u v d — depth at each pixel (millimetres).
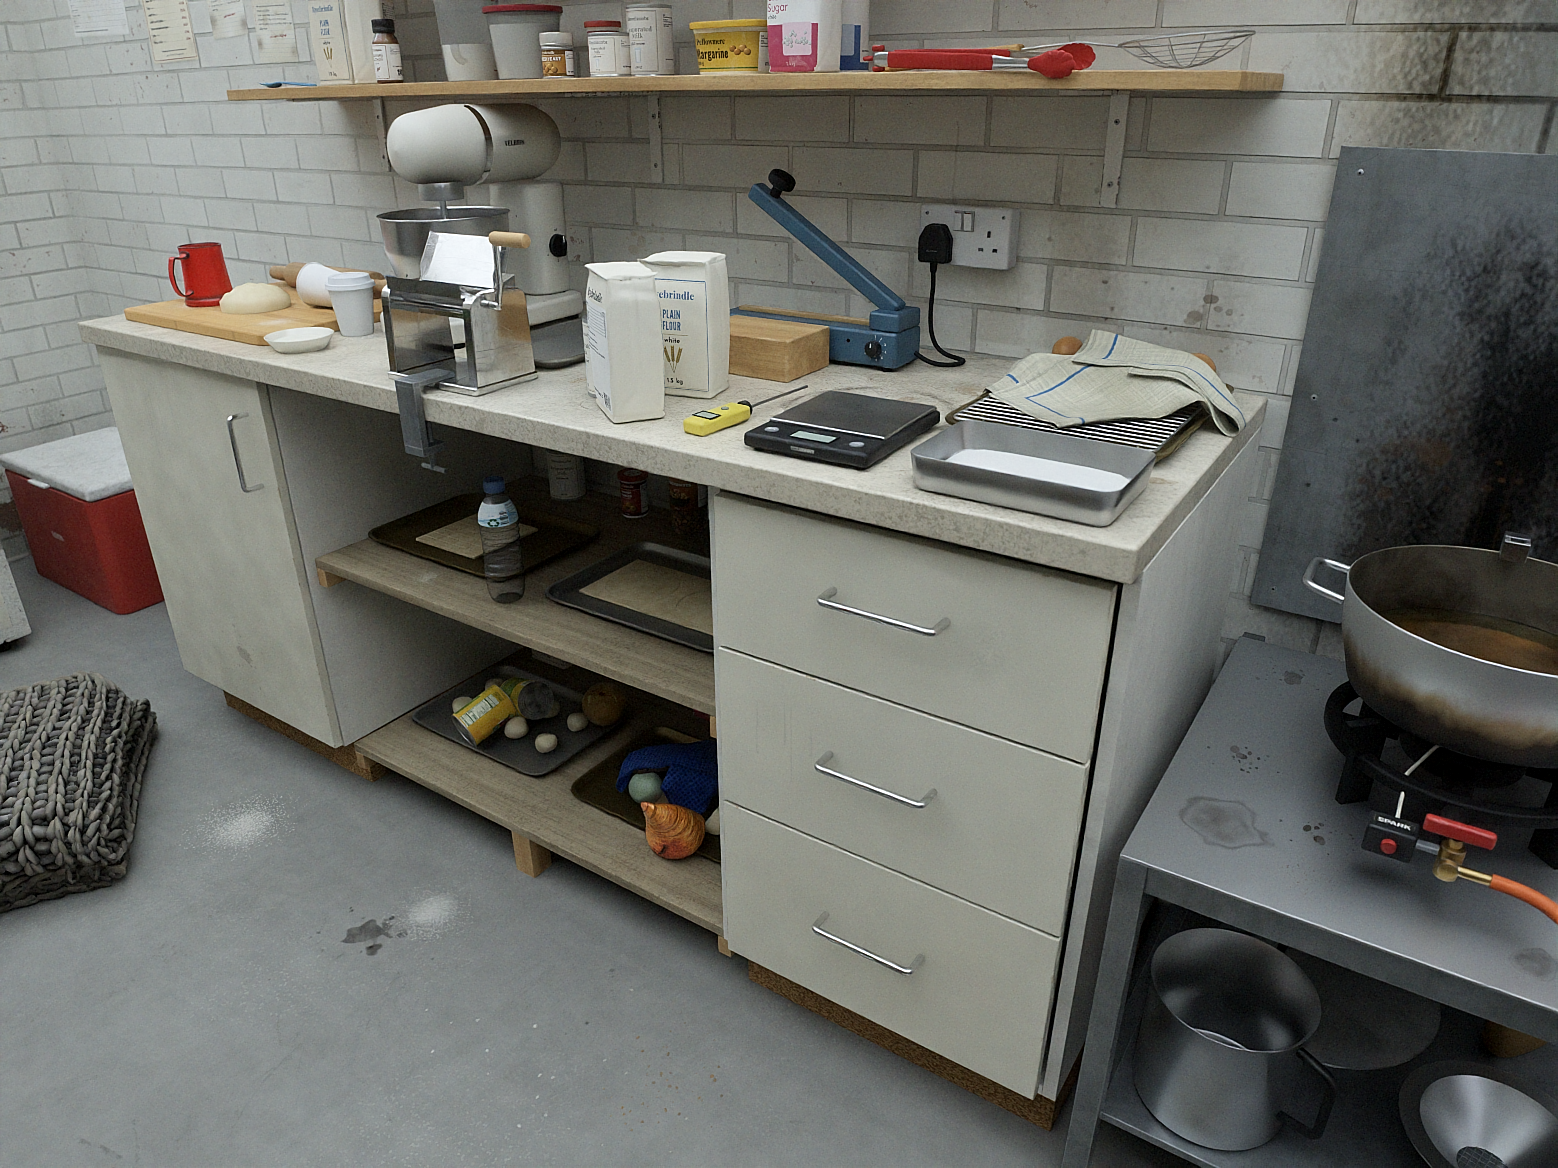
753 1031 1566
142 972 1670
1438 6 1155
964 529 1041
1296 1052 1133
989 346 1611
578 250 2007
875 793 1215
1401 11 1176
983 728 1142
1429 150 1199
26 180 2959
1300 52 1246
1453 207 1206
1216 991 1314
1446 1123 1189
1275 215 1326
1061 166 1454
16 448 3106
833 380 1494
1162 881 1067
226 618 2095
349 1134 1408
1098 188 1437
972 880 1230
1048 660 1066
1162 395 1251
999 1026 1292
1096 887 1184
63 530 2840
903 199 1602
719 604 1299
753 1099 1459
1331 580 1437
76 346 3180
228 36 2365
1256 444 1412
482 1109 1445
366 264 2379
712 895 1665
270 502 1829
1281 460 1418
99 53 2690
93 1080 1481
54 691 2103
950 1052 1359
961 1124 1419
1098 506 977
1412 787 1070
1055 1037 1273
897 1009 1386
